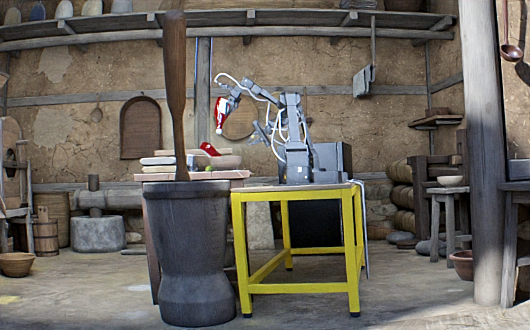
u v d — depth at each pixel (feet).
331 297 7.664
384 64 17.224
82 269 9.076
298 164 7.218
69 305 6.054
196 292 5.812
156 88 14.400
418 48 17.704
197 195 5.839
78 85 13.349
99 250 11.553
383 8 17.322
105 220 11.818
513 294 6.623
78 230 11.395
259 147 15.566
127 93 13.977
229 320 6.108
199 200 5.880
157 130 14.147
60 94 13.078
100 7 11.761
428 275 9.216
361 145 16.781
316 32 14.222
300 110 9.282
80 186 13.204
